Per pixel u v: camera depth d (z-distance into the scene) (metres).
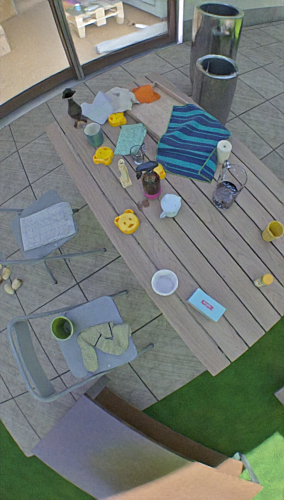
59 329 1.007
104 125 1.228
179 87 2.423
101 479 0.671
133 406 1.100
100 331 1.044
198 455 0.929
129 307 1.520
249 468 0.813
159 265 0.917
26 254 1.217
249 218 0.994
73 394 1.237
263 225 0.978
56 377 1.286
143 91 1.285
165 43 2.836
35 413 1.139
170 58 2.687
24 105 2.402
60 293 1.552
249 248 0.938
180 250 0.941
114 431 0.826
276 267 0.899
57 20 1.794
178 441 0.984
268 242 0.946
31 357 0.802
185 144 1.158
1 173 2.003
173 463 0.737
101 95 1.327
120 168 0.947
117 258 1.667
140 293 1.561
